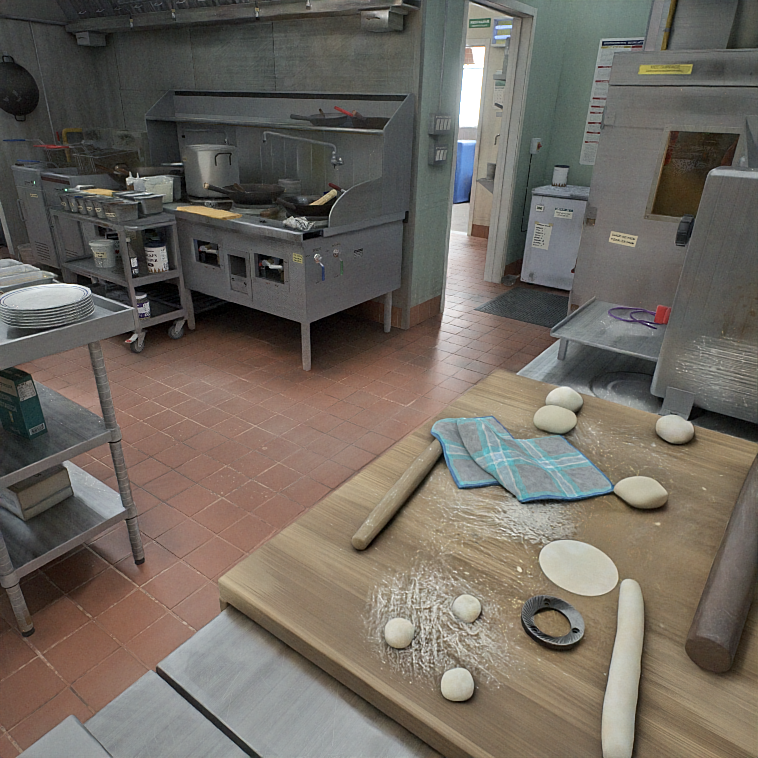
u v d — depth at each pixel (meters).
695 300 1.004
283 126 3.615
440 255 4.114
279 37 3.778
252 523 2.119
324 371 3.344
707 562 0.687
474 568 0.666
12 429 1.639
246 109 4.089
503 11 4.026
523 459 0.818
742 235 0.931
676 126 2.331
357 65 3.514
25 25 4.545
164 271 3.511
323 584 0.637
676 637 0.586
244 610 0.627
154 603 1.770
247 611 0.624
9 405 1.593
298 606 0.608
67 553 1.952
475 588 0.639
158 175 3.886
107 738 0.507
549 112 4.985
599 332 1.302
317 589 0.630
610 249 2.651
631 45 4.567
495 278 5.143
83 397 2.967
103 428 1.686
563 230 4.761
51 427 1.682
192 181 3.814
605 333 1.300
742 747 0.486
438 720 0.500
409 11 3.209
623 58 2.360
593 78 4.806
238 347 3.631
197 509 2.182
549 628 0.592
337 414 2.884
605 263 2.686
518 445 0.886
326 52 3.610
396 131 3.300
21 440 1.614
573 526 0.738
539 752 0.477
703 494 0.810
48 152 4.615
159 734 0.511
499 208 4.884
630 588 0.611
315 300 3.164
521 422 0.982
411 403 3.018
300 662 0.581
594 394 1.152
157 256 3.451
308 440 2.655
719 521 0.757
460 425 0.864
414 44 3.257
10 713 1.442
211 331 3.871
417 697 0.519
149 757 0.493
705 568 0.677
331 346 3.693
